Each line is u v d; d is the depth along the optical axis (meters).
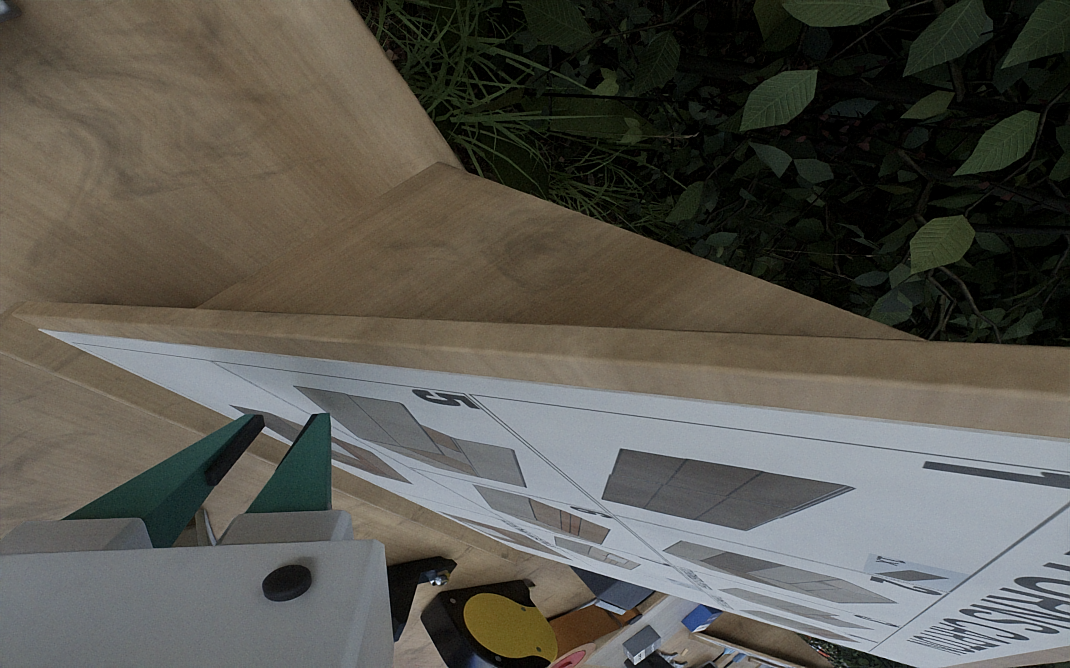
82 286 0.207
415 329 0.094
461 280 0.174
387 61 0.216
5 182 0.178
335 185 0.234
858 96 0.608
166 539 0.106
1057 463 0.060
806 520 0.112
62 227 0.193
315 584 0.074
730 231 1.214
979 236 0.997
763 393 0.067
